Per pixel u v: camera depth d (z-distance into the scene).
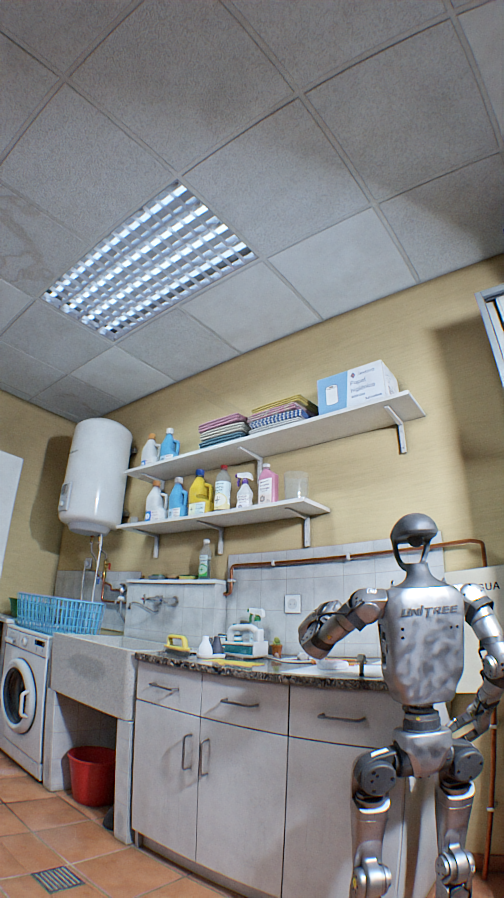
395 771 0.760
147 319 2.466
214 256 2.114
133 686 1.544
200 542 2.390
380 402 1.721
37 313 2.384
